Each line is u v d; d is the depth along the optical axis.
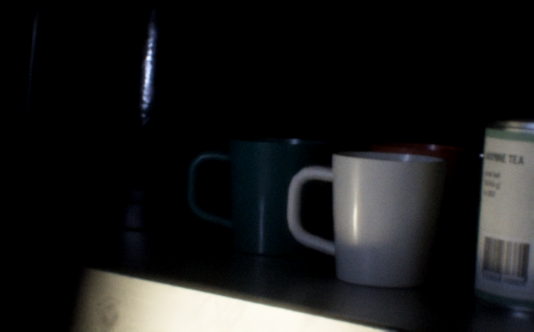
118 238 1.009
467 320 0.749
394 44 8.815
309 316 0.754
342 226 0.856
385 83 8.873
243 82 1.113
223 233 1.071
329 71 9.182
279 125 5.293
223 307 0.798
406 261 0.844
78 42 3.919
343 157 0.849
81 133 4.486
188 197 0.995
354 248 0.850
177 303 0.824
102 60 1.106
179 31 1.072
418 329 0.716
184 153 1.071
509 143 0.769
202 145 1.076
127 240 1.001
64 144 1.102
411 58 8.729
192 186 0.994
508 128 0.770
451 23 8.515
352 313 0.754
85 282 0.880
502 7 8.261
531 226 0.762
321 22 9.209
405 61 8.761
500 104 8.295
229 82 1.094
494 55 8.312
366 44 8.966
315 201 0.965
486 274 0.787
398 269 0.844
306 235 0.891
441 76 8.579
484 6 8.347
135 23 1.079
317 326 0.751
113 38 1.094
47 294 0.906
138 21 1.077
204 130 1.077
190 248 0.977
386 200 0.835
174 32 1.071
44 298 0.908
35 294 0.915
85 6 1.098
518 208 0.766
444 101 8.570
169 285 0.828
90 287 0.877
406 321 0.738
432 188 0.844
